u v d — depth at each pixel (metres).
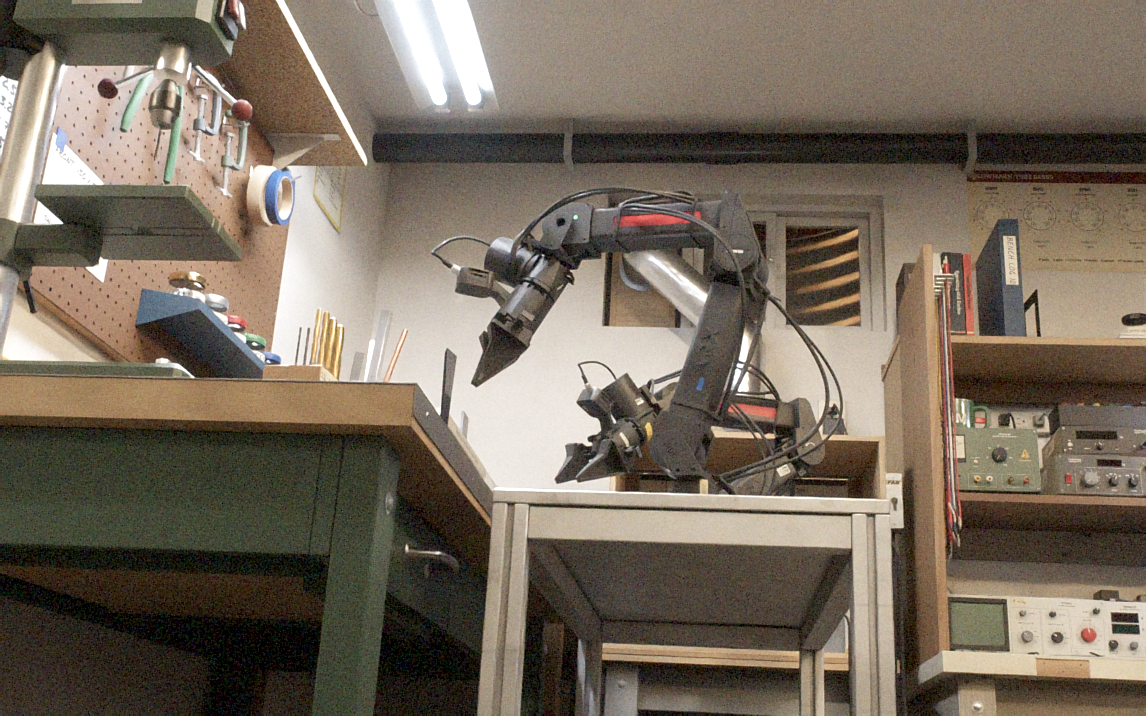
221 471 1.151
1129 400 3.060
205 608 1.594
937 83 3.031
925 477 2.485
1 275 1.329
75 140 1.740
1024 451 2.782
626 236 1.726
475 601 1.810
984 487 2.765
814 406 3.170
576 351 3.276
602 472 2.035
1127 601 2.654
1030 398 3.083
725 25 2.851
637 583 1.874
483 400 3.253
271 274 2.515
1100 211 3.276
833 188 3.367
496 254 1.775
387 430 1.134
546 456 3.188
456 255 3.400
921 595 2.507
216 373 2.234
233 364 2.180
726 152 3.220
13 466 1.171
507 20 2.878
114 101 1.850
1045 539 2.978
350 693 1.072
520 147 3.274
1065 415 2.826
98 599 1.566
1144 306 3.181
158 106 1.383
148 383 1.153
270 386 1.141
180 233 1.349
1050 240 3.262
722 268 1.645
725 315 1.639
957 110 3.142
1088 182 3.307
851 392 3.174
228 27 1.425
